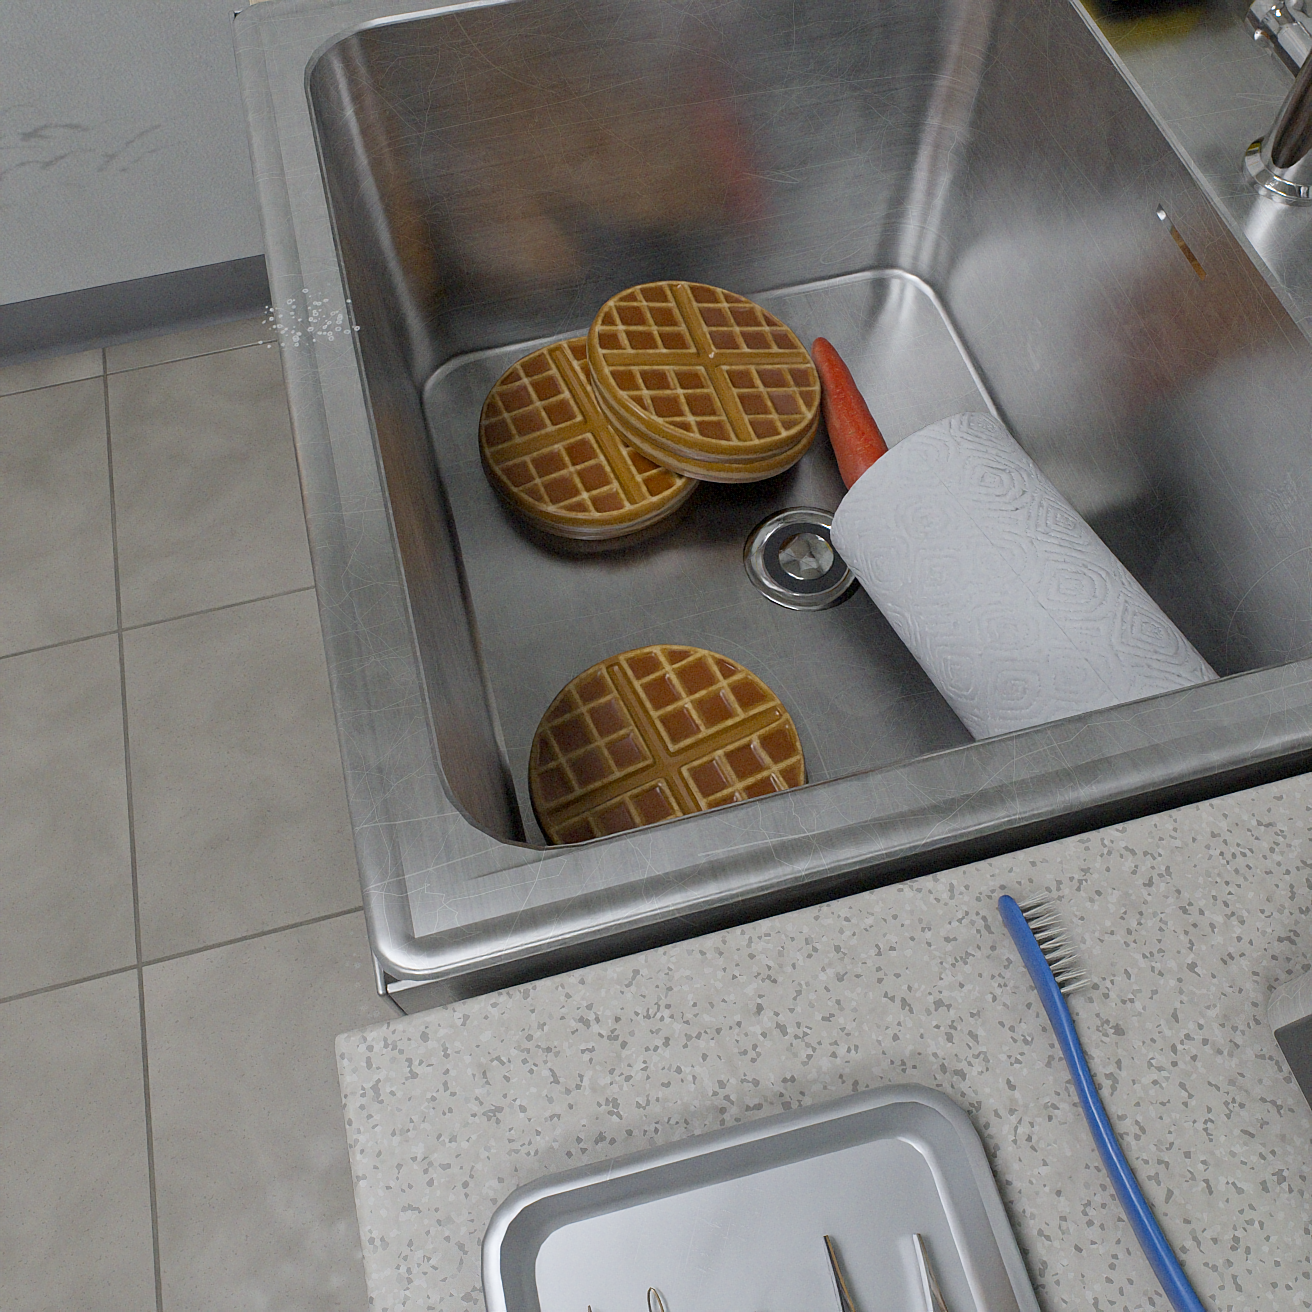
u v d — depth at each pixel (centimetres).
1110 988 44.3
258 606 159.0
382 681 50.9
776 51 81.0
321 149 67.4
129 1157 126.7
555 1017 44.1
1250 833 47.1
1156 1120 42.1
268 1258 121.9
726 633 84.1
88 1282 121.1
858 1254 40.1
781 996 44.3
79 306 175.0
